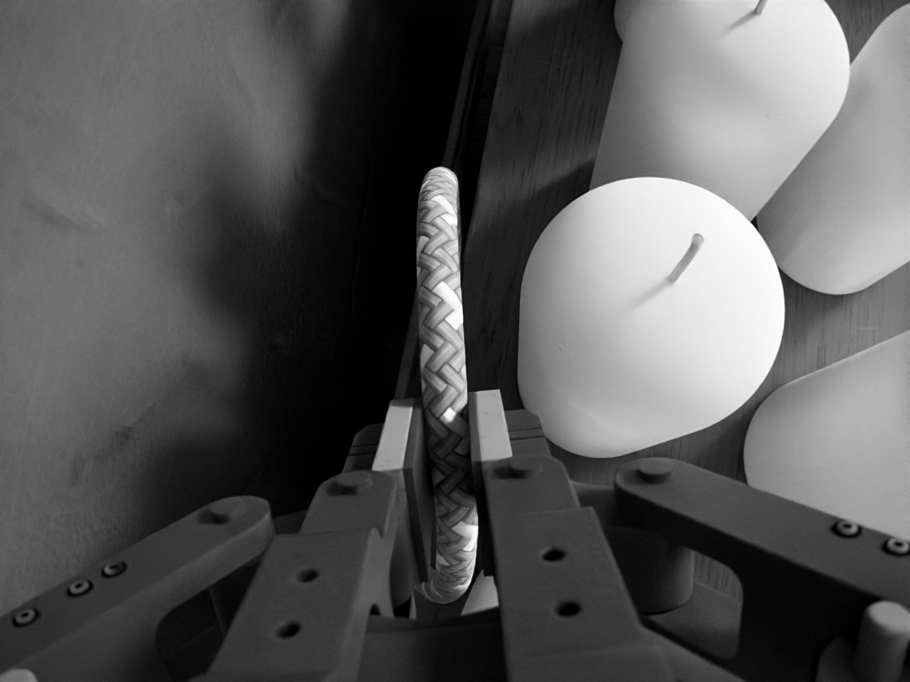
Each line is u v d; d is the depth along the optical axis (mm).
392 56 549
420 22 621
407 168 675
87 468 233
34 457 203
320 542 74
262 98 329
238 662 55
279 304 401
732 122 171
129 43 216
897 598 58
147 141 240
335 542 74
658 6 177
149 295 261
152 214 253
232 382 352
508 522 74
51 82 182
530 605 59
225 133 299
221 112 291
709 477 88
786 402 235
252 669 53
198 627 345
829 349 273
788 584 68
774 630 71
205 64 269
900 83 170
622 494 89
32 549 205
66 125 194
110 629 70
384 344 702
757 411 267
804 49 165
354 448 125
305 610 62
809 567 66
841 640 63
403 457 109
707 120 173
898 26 173
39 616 69
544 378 170
